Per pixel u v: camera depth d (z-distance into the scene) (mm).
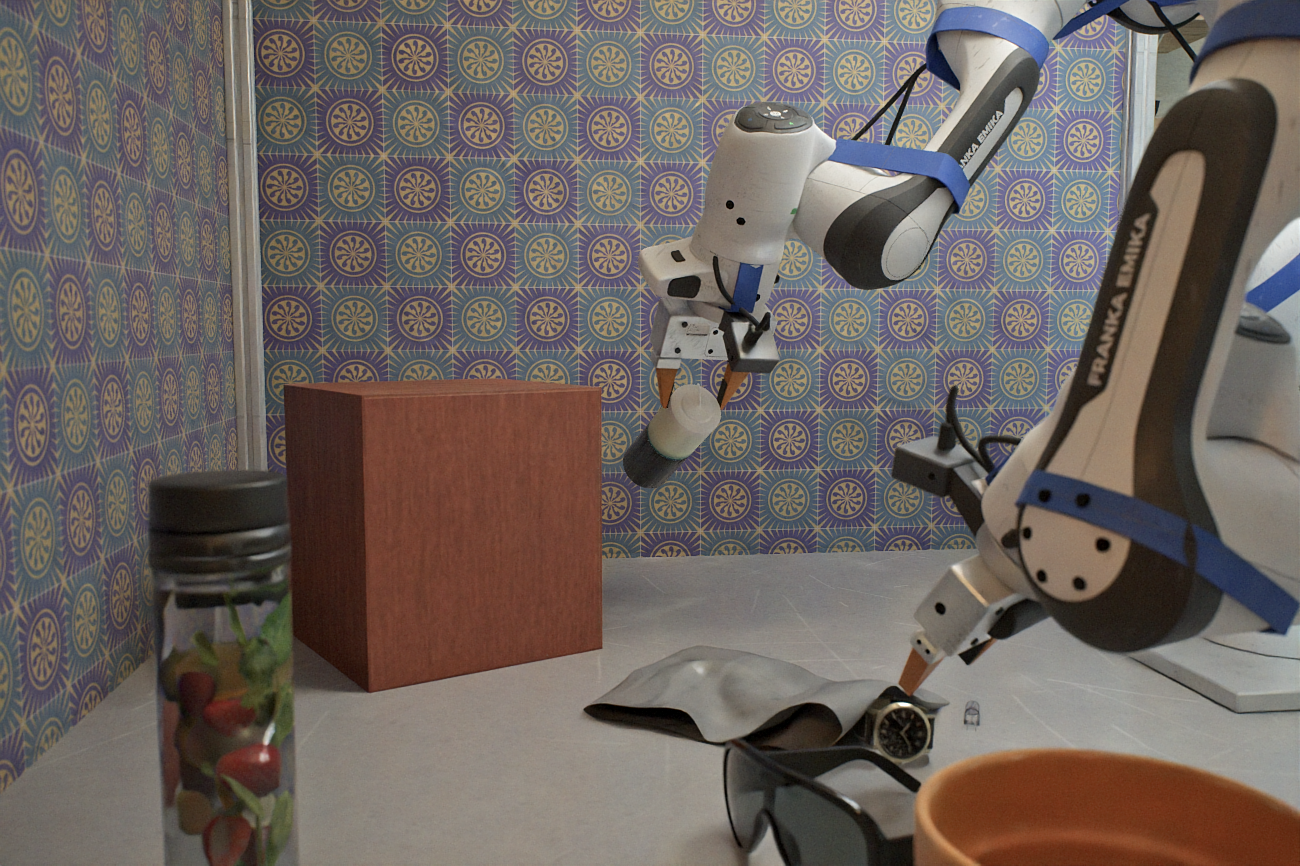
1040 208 1504
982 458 694
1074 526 494
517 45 1393
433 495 943
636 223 1433
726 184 996
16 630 751
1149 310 489
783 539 1500
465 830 673
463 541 962
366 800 715
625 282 1439
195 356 1188
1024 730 841
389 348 1407
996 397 1521
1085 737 827
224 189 1319
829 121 1454
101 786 737
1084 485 494
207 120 1247
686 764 775
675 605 1221
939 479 704
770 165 975
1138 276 497
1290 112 470
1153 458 476
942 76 1090
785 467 1491
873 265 989
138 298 1007
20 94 767
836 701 763
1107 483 487
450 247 1405
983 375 1516
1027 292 1513
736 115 995
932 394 1508
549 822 684
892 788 735
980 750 801
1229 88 481
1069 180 1506
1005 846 451
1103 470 490
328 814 695
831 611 1195
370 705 896
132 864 629
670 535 1479
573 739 822
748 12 1427
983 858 444
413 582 939
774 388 1478
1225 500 484
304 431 1031
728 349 1028
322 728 844
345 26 1364
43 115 804
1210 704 900
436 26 1378
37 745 782
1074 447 508
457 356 1419
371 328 1402
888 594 1272
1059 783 459
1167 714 877
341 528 959
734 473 1482
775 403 1481
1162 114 2254
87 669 876
